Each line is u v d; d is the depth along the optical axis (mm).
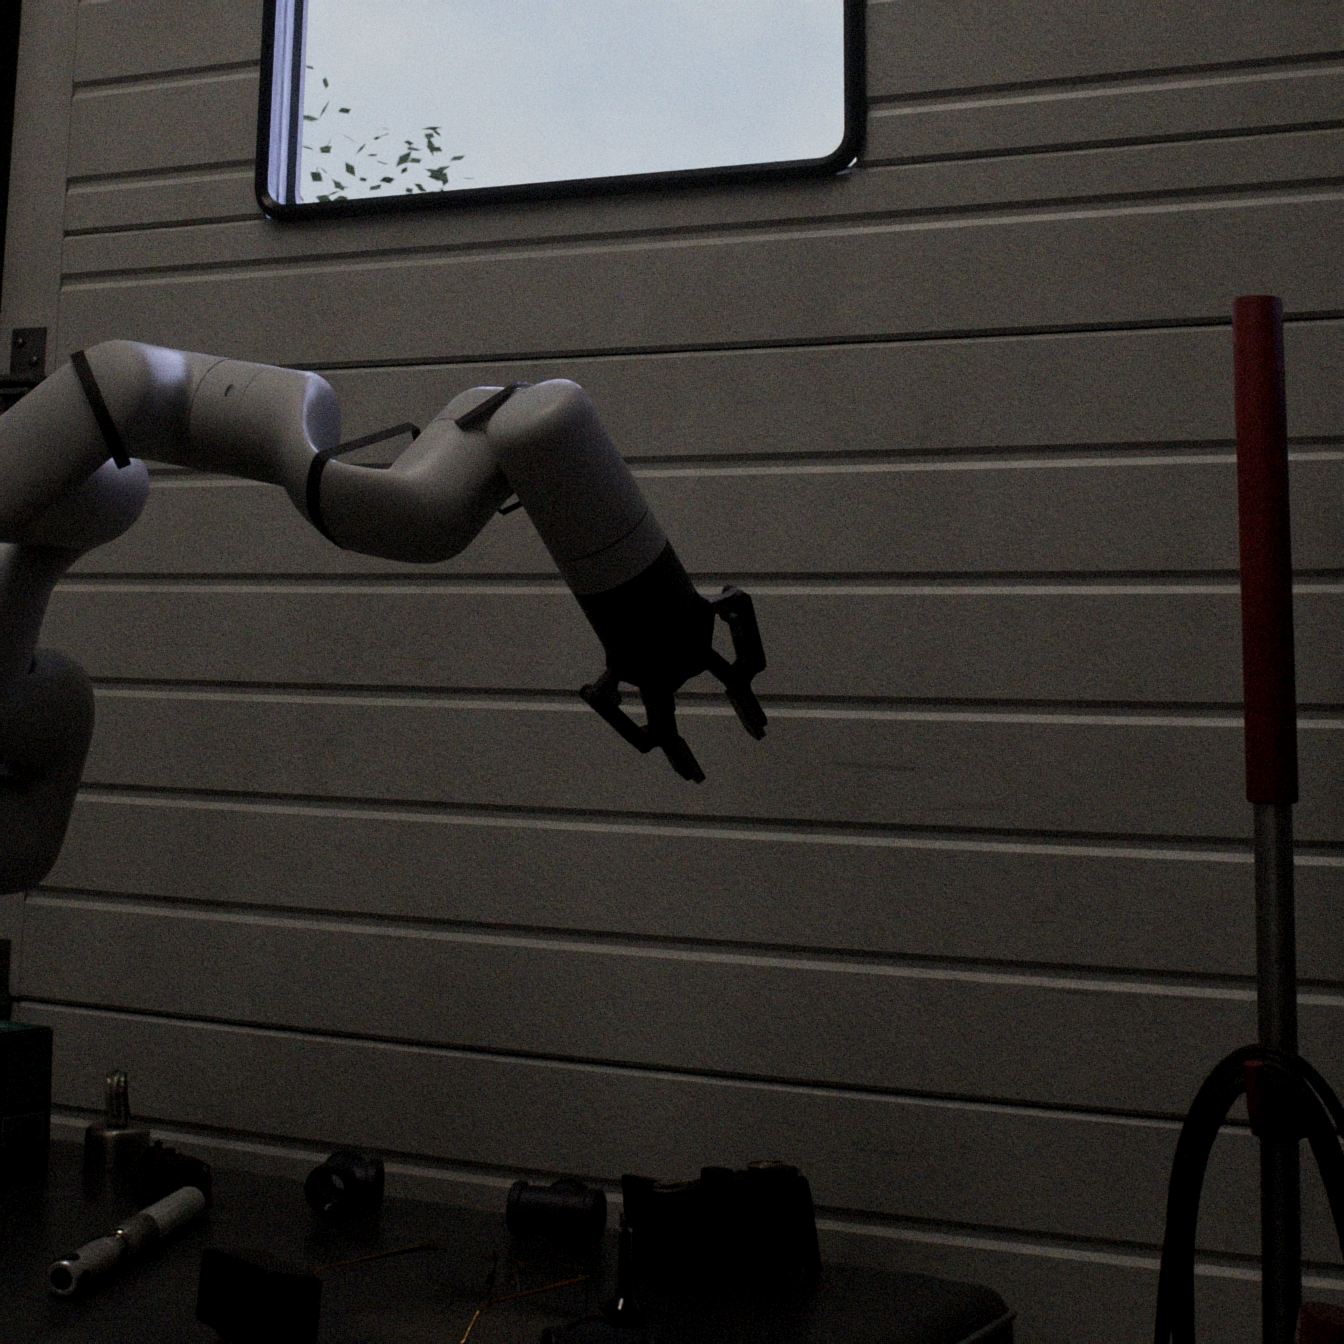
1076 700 1845
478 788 2078
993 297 1939
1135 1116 1769
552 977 2011
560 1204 1702
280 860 2160
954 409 1937
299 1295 1352
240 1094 2134
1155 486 1847
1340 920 1721
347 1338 1426
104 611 2307
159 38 2408
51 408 1714
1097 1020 1790
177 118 2378
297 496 1647
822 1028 1891
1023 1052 1812
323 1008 2110
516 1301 1529
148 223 2371
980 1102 1825
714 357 2048
